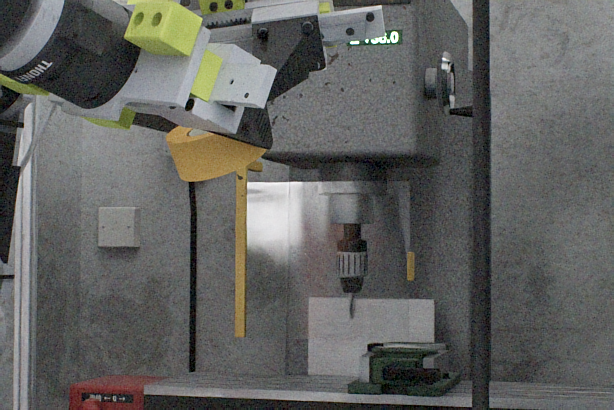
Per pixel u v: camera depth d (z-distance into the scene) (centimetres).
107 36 58.2
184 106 58.0
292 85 74.7
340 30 77.1
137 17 58.7
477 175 125.1
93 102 61.2
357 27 77.0
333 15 77.3
